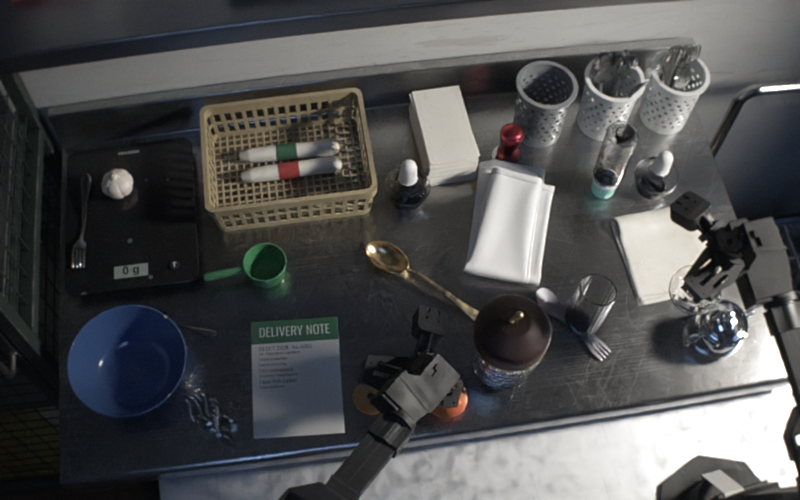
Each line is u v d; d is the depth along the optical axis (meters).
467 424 1.526
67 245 1.633
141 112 1.717
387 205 1.717
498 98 1.835
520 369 1.410
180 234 1.646
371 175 1.640
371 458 1.149
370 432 1.172
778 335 1.166
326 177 1.743
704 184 1.751
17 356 1.513
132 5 1.258
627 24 1.764
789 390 1.624
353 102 1.755
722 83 1.986
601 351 1.589
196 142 1.777
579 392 1.554
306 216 1.704
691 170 1.765
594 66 1.684
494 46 1.771
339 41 1.692
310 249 1.672
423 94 1.737
